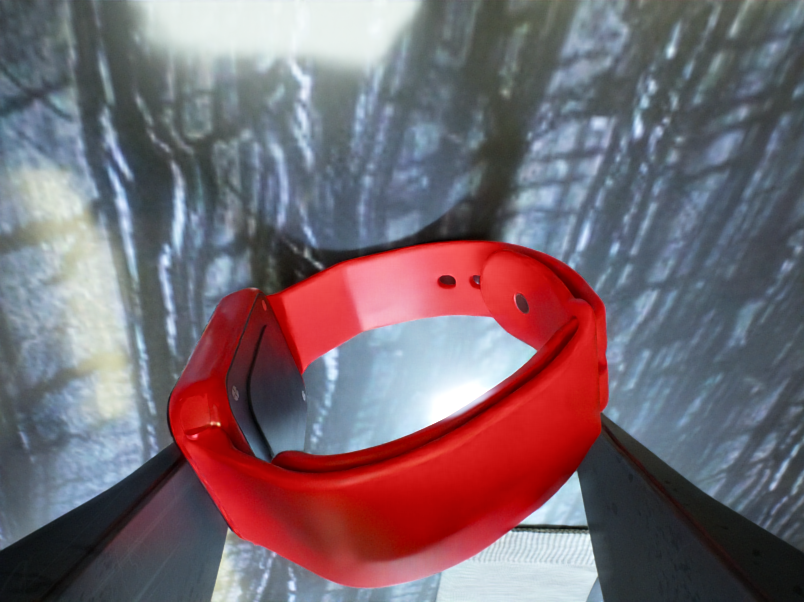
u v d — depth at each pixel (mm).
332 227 114
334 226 114
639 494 68
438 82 100
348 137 105
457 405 142
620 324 130
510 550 172
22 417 140
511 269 97
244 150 105
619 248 119
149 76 98
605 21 95
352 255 118
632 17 95
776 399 144
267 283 121
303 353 116
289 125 103
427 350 132
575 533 169
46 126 102
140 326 126
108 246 115
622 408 144
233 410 70
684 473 159
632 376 138
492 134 105
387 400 141
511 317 105
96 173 107
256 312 93
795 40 98
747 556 52
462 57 98
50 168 106
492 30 95
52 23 93
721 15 95
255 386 80
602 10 94
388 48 97
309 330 116
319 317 116
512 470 62
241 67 98
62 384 135
